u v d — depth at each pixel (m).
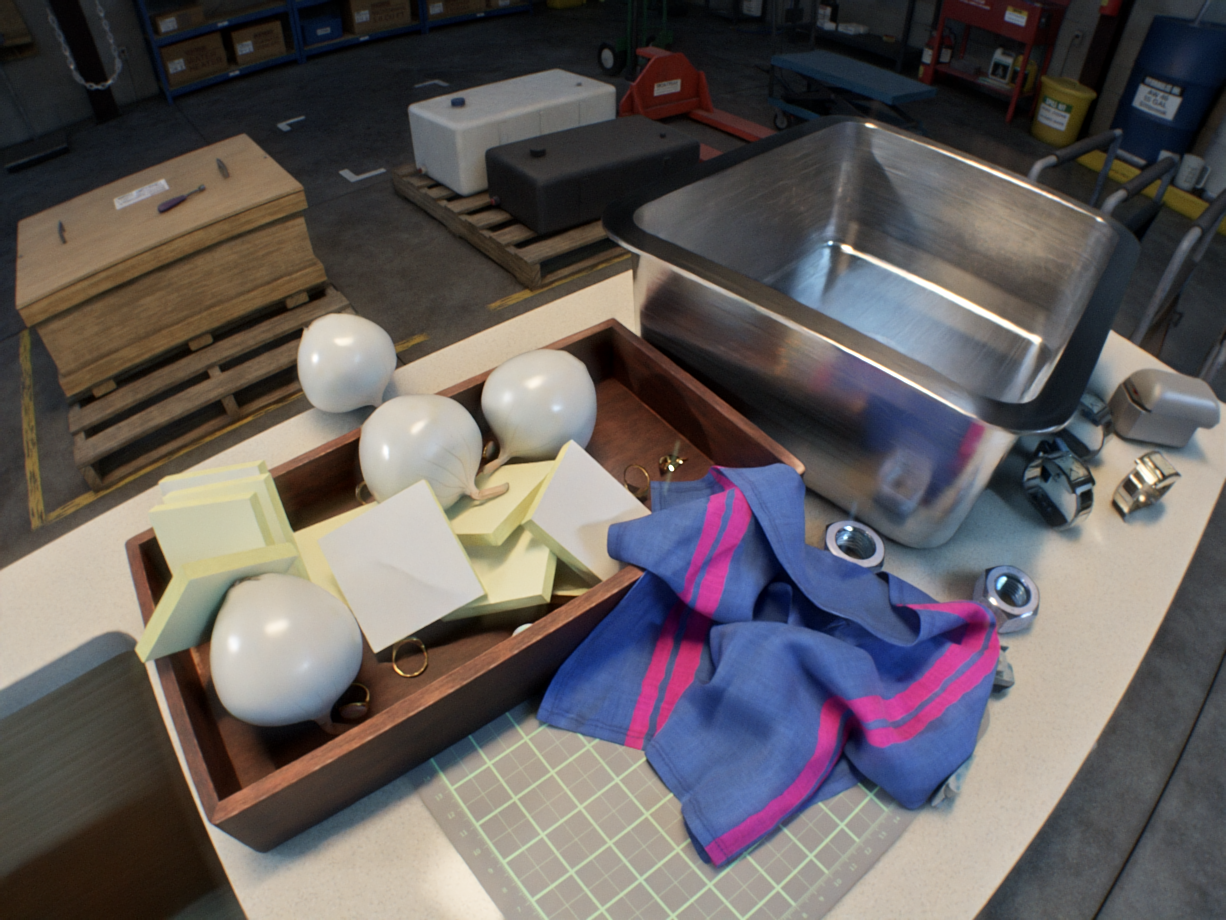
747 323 0.455
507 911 0.308
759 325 0.449
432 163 2.851
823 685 0.361
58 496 1.782
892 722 0.349
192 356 2.049
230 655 0.303
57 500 1.771
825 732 0.350
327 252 2.744
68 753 0.574
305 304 2.466
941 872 0.317
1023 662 0.405
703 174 0.550
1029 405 0.352
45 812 0.591
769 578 0.411
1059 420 0.344
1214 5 3.389
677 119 3.887
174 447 1.909
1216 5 3.383
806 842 0.332
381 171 3.343
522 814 0.344
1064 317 0.616
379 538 0.394
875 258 0.749
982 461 0.390
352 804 0.342
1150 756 1.257
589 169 2.458
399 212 2.990
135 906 0.796
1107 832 1.151
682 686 0.397
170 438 1.936
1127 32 3.818
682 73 3.613
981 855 0.321
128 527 0.476
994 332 0.659
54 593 0.429
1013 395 0.588
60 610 0.419
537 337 0.641
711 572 0.400
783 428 0.490
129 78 4.799
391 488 0.407
